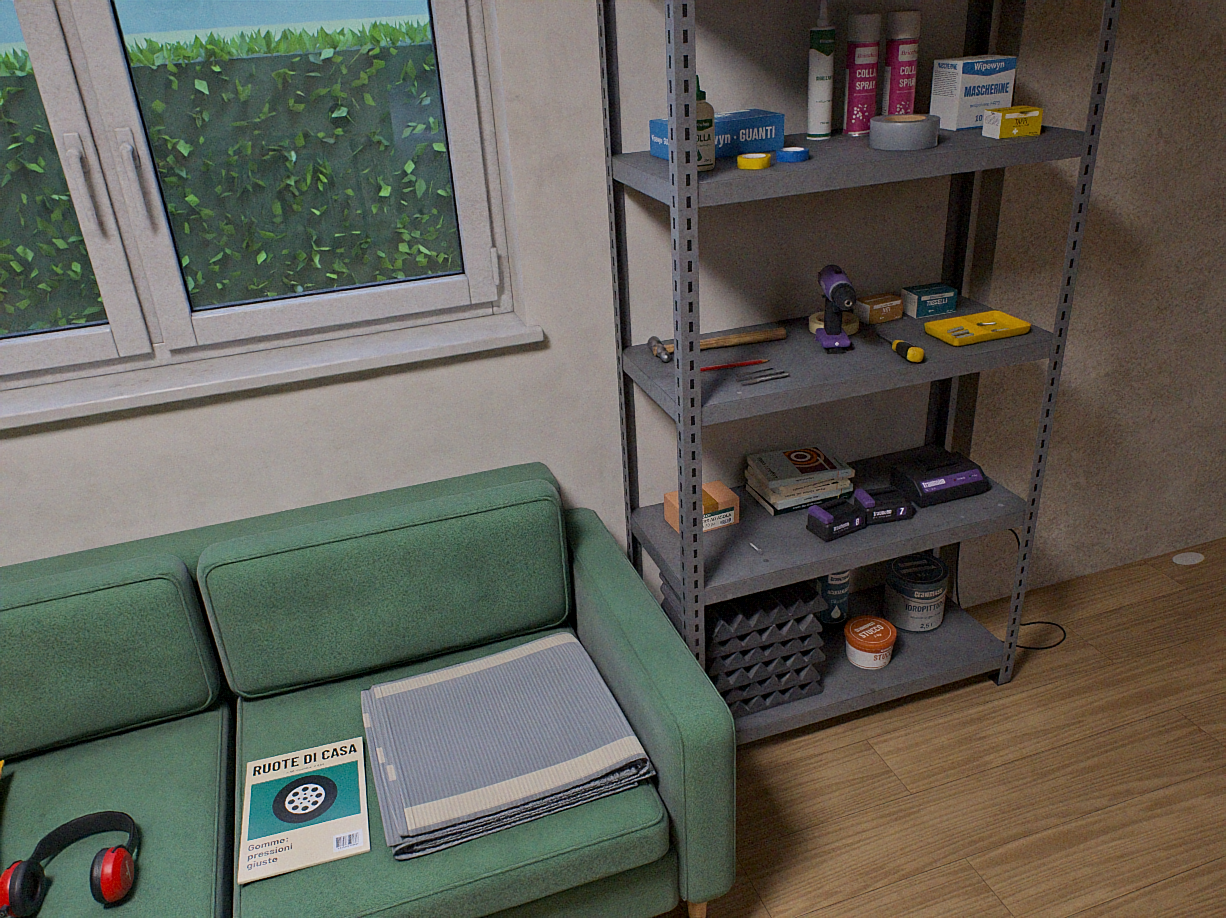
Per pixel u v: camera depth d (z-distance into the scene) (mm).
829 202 2215
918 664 2440
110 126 1778
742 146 1899
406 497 2061
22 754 1835
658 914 1771
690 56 1576
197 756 1826
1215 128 2385
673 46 1564
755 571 2101
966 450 2578
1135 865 1987
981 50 2162
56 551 1972
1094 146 1905
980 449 2572
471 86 1951
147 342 1952
